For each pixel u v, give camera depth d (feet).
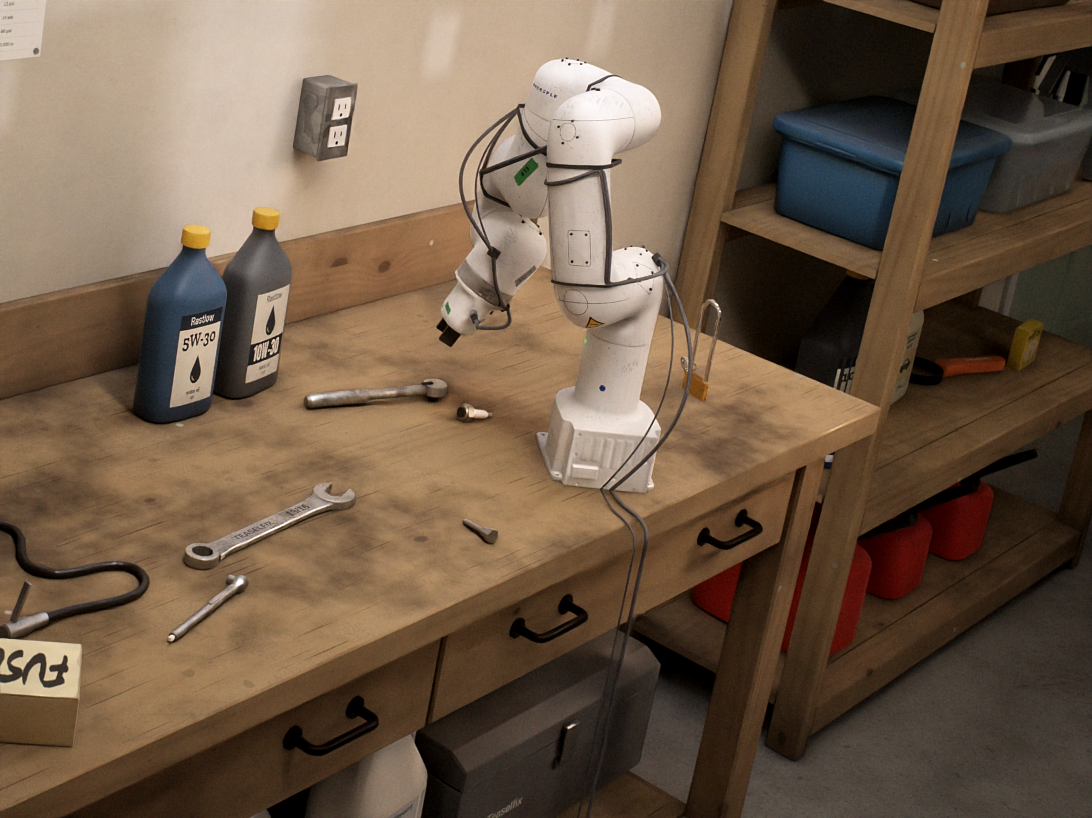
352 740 6.897
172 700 6.209
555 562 7.543
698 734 12.119
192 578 6.938
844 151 11.578
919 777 12.061
